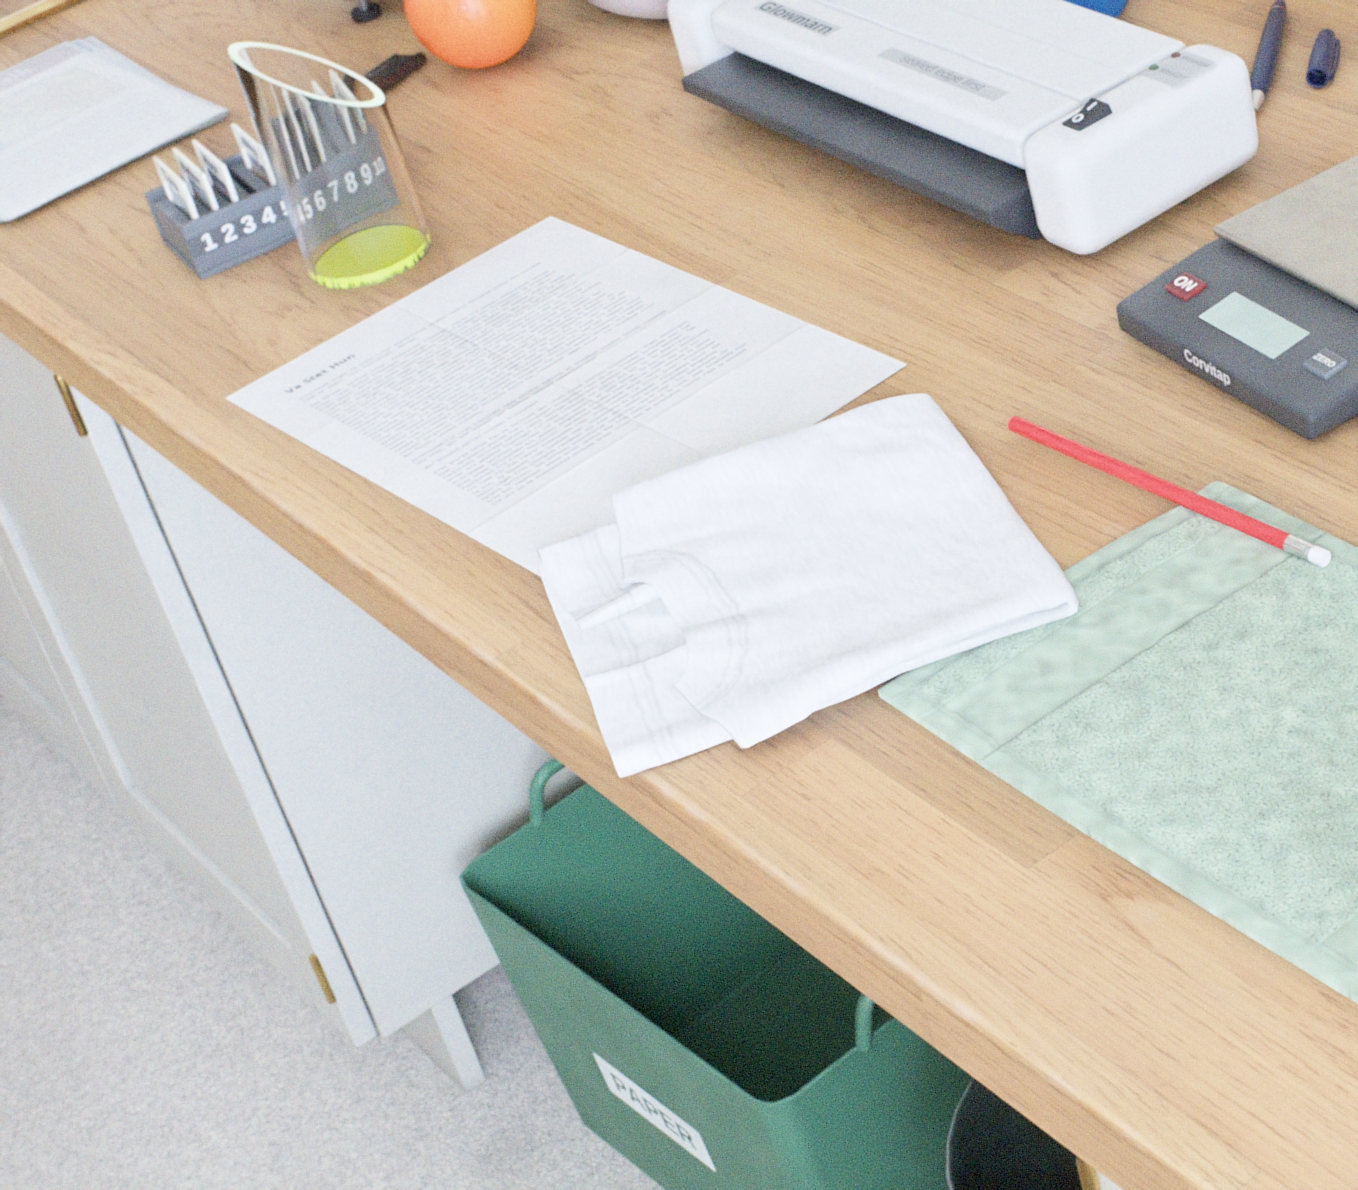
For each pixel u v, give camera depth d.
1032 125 1.398
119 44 1.858
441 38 1.683
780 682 1.139
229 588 1.811
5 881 2.398
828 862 1.066
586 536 1.254
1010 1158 1.653
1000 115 1.411
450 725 1.966
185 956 2.278
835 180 1.524
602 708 1.161
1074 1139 0.967
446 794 1.985
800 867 1.066
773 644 1.170
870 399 1.334
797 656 1.159
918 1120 1.798
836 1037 2.075
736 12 1.569
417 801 1.971
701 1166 1.873
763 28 1.547
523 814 2.037
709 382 1.369
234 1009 2.216
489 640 1.223
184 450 1.430
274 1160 2.071
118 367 1.486
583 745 1.166
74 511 1.886
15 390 1.842
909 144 1.470
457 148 1.637
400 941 2.004
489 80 1.708
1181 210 1.434
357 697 1.906
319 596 1.858
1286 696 1.095
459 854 2.012
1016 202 1.405
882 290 1.417
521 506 1.306
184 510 1.770
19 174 1.700
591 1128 2.035
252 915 2.070
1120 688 1.117
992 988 0.996
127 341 1.508
